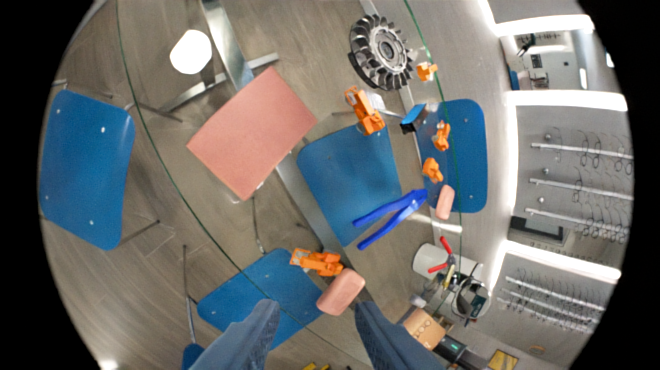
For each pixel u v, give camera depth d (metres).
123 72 0.436
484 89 0.853
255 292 0.525
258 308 0.076
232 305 0.482
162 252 0.663
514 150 0.868
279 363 1.097
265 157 0.217
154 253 0.637
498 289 1.335
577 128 0.404
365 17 0.250
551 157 0.606
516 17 0.407
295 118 0.231
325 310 0.279
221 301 0.458
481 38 0.679
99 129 0.223
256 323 0.061
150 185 0.619
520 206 0.904
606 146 0.238
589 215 0.426
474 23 0.651
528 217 0.868
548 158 0.626
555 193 0.640
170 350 0.623
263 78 0.201
